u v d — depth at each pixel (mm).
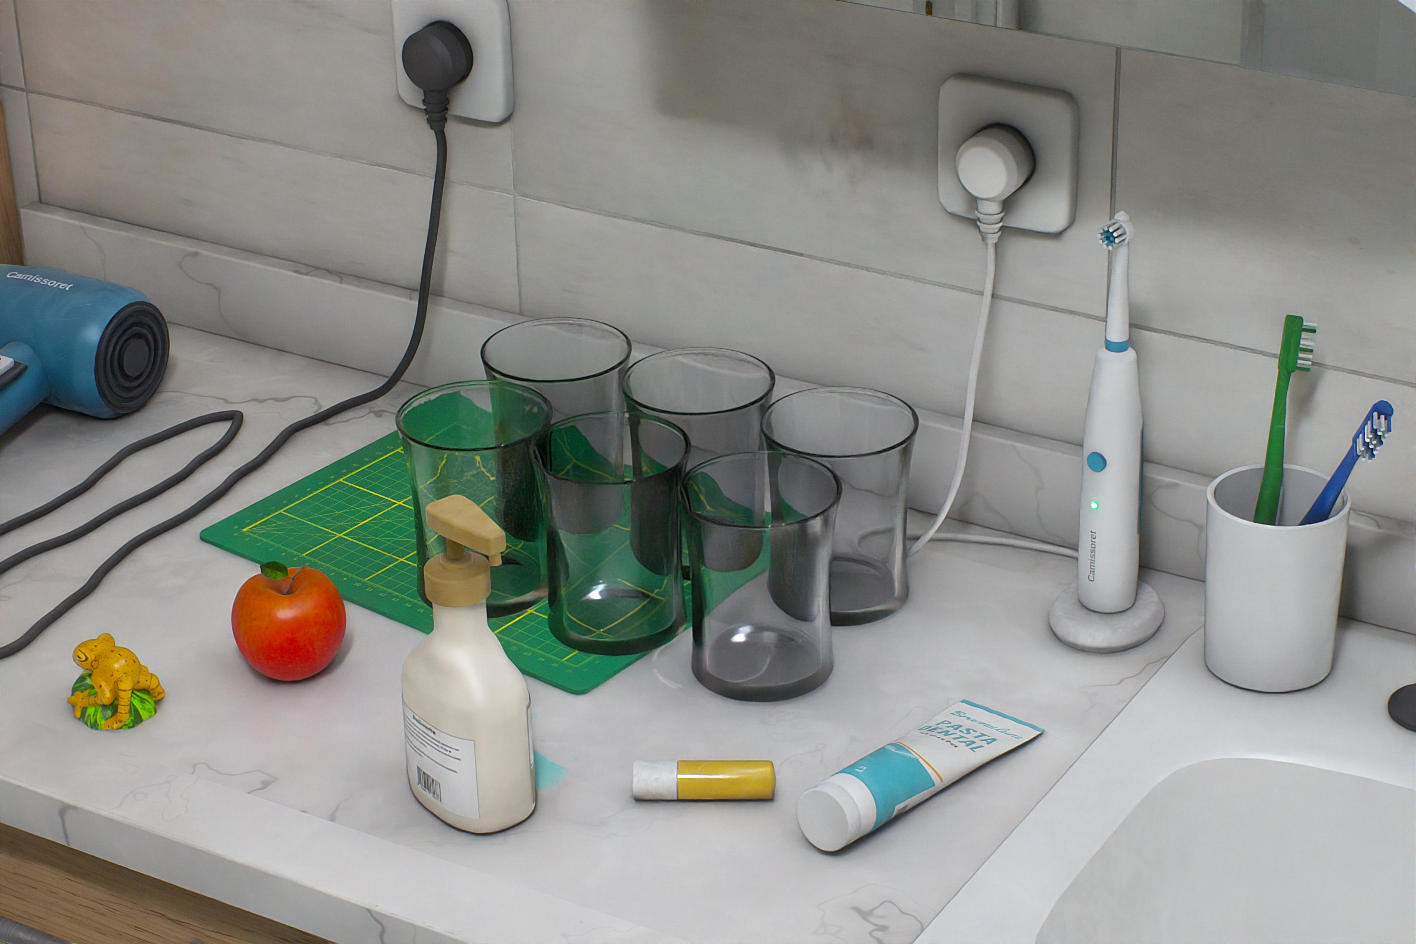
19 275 1984
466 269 1981
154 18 2034
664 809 1574
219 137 2046
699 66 1824
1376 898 1598
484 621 1532
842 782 1530
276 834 1562
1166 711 1630
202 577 1799
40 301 1960
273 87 2004
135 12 2040
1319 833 1600
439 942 1489
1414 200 1623
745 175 1838
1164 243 1710
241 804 1587
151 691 1666
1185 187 1689
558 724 1648
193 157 2066
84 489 1894
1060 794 1563
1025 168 1712
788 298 1859
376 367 2033
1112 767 1584
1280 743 1601
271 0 1975
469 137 1936
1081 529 1697
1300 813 1600
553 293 1952
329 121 1991
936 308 1806
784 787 1589
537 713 1658
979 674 1683
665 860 1533
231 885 1552
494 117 1905
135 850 1581
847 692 1670
